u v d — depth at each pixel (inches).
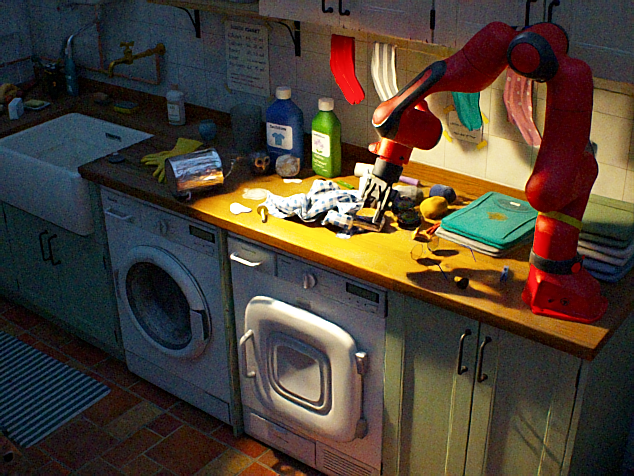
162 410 129.92
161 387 133.45
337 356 102.78
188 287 116.08
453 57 81.51
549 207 78.79
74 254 133.16
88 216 125.23
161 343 125.78
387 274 93.20
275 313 106.84
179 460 119.82
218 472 117.63
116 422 127.21
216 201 110.15
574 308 84.53
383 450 105.53
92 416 128.43
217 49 129.40
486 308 86.80
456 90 81.95
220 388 123.32
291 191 112.40
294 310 105.31
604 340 82.24
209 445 122.66
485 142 106.84
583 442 89.91
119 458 120.10
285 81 123.53
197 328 117.52
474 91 81.96
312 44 117.91
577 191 80.06
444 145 111.03
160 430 125.62
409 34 93.45
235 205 108.41
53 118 142.93
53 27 152.84
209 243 111.81
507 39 77.88
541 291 85.24
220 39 128.21
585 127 77.66
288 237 101.13
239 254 108.46
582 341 81.14
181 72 136.22
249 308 109.66
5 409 129.25
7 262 148.80
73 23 148.73
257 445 122.60
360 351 101.89
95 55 148.19
